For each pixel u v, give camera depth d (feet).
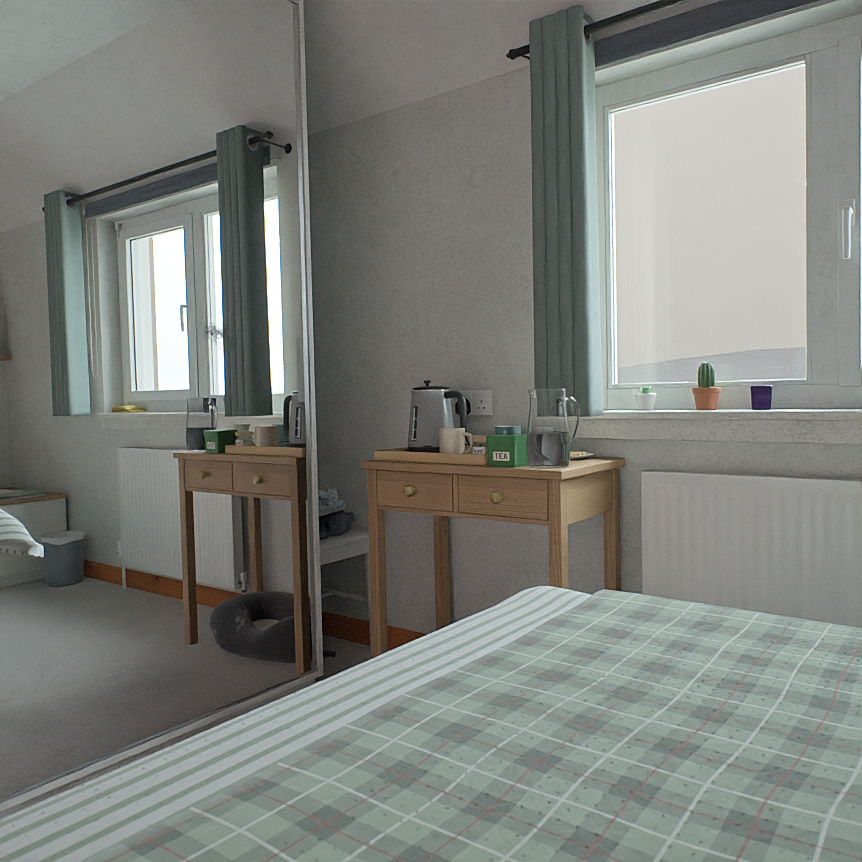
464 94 8.545
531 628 3.724
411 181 9.053
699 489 6.880
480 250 8.515
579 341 7.133
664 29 6.974
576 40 7.015
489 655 3.251
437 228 8.857
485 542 8.661
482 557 8.695
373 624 7.950
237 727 2.641
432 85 8.697
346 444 9.896
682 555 6.995
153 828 2.000
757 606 6.624
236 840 1.941
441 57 8.370
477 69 8.313
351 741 2.475
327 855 1.876
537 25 7.246
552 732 2.520
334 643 9.859
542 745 2.429
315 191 10.017
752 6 6.518
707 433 7.065
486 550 8.658
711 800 2.084
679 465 7.277
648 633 3.506
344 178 9.696
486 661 3.180
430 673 3.149
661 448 7.375
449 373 8.852
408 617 9.402
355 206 9.606
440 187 8.803
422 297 9.036
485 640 3.551
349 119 9.562
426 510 7.472
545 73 7.218
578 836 1.931
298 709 2.783
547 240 7.292
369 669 3.171
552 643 3.388
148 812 2.135
